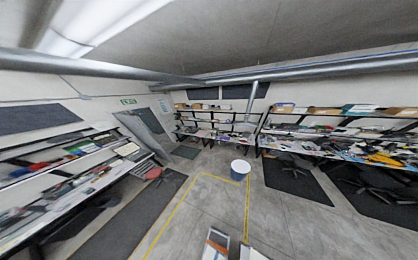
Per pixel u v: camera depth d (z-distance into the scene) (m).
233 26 0.587
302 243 1.143
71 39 0.526
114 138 1.653
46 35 0.532
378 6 0.501
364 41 0.929
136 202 1.692
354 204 1.474
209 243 0.959
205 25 0.562
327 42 0.899
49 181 1.303
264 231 1.257
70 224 1.243
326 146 1.949
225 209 1.516
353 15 0.557
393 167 1.389
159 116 2.686
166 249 1.162
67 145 1.368
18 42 0.609
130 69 0.611
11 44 0.625
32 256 1.119
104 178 1.498
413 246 1.074
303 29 0.665
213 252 0.862
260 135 2.497
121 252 1.159
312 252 1.077
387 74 1.227
